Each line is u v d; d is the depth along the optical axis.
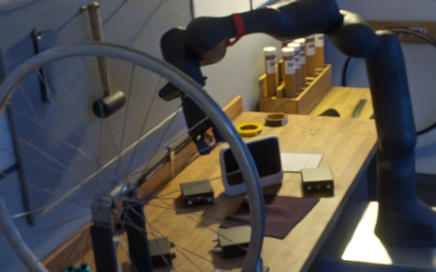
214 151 2.747
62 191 1.997
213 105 1.356
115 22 2.183
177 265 2.013
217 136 1.983
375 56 2.070
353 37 1.987
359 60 4.256
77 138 2.044
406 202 2.213
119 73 2.222
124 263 2.046
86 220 2.141
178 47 2.053
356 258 2.182
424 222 2.209
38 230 1.938
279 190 2.395
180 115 2.648
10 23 1.760
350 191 2.399
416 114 4.239
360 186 3.258
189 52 2.059
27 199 1.867
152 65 1.354
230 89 3.050
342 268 2.203
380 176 2.220
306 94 3.323
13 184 1.833
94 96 2.108
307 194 2.352
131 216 1.587
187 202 2.322
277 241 2.091
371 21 4.128
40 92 1.882
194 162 2.665
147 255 1.610
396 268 2.140
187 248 2.095
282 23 2.006
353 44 1.991
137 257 1.621
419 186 4.365
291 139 2.796
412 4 4.029
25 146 1.841
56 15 1.921
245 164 1.352
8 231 1.650
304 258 1.994
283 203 2.302
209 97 1.358
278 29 2.008
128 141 2.297
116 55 1.377
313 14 2.019
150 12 2.369
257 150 2.387
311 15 2.019
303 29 2.032
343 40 1.996
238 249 2.021
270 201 2.322
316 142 2.748
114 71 2.196
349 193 2.389
